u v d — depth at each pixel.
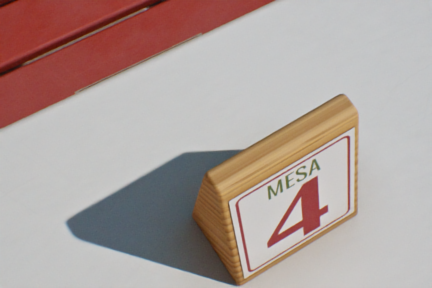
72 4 0.900
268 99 0.532
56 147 0.522
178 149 0.521
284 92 0.534
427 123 0.526
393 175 0.514
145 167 0.517
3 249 0.500
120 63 0.876
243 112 0.529
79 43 0.884
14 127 0.527
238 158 0.421
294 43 0.545
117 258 0.498
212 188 0.419
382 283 0.492
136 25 0.891
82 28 0.891
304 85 0.535
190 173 0.516
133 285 0.492
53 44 0.887
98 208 0.508
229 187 0.417
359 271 0.494
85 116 0.529
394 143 0.521
